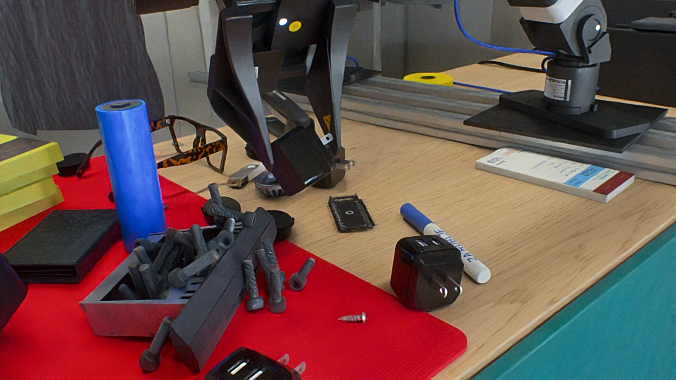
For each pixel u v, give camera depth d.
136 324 0.398
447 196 0.623
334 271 0.483
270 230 0.502
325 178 0.646
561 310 0.438
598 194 0.595
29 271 0.480
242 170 0.684
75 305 0.450
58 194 0.634
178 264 0.466
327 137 0.489
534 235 0.536
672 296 0.584
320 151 0.454
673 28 0.867
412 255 0.416
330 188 0.655
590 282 0.467
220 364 0.311
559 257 0.498
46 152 0.595
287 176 0.459
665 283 0.555
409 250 0.421
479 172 0.683
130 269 0.422
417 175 0.681
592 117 0.710
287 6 0.428
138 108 0.477
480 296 0.448
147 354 0.374
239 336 0.407
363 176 0.685
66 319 0.434
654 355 0.602
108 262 0.511
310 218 0.586
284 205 0.617
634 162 0.649
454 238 0.536
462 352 0.387
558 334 0.417
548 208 0.587
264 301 0.446
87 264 0.491
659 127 0.741
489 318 0.422
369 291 0.453
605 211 0.576
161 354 0.392
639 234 0.530
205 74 1.113
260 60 0.465
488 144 0.757
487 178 0.665
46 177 0.611
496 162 0.685
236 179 0.662
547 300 0.440
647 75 0.913
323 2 0.441
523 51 0.714
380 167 0.710
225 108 0.478
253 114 0.438
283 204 0.620
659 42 0.886
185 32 2.801
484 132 0.755
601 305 0.458
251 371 0.304
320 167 0.451
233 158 0.759
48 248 0.499
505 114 0.771
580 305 0.443
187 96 2.903
